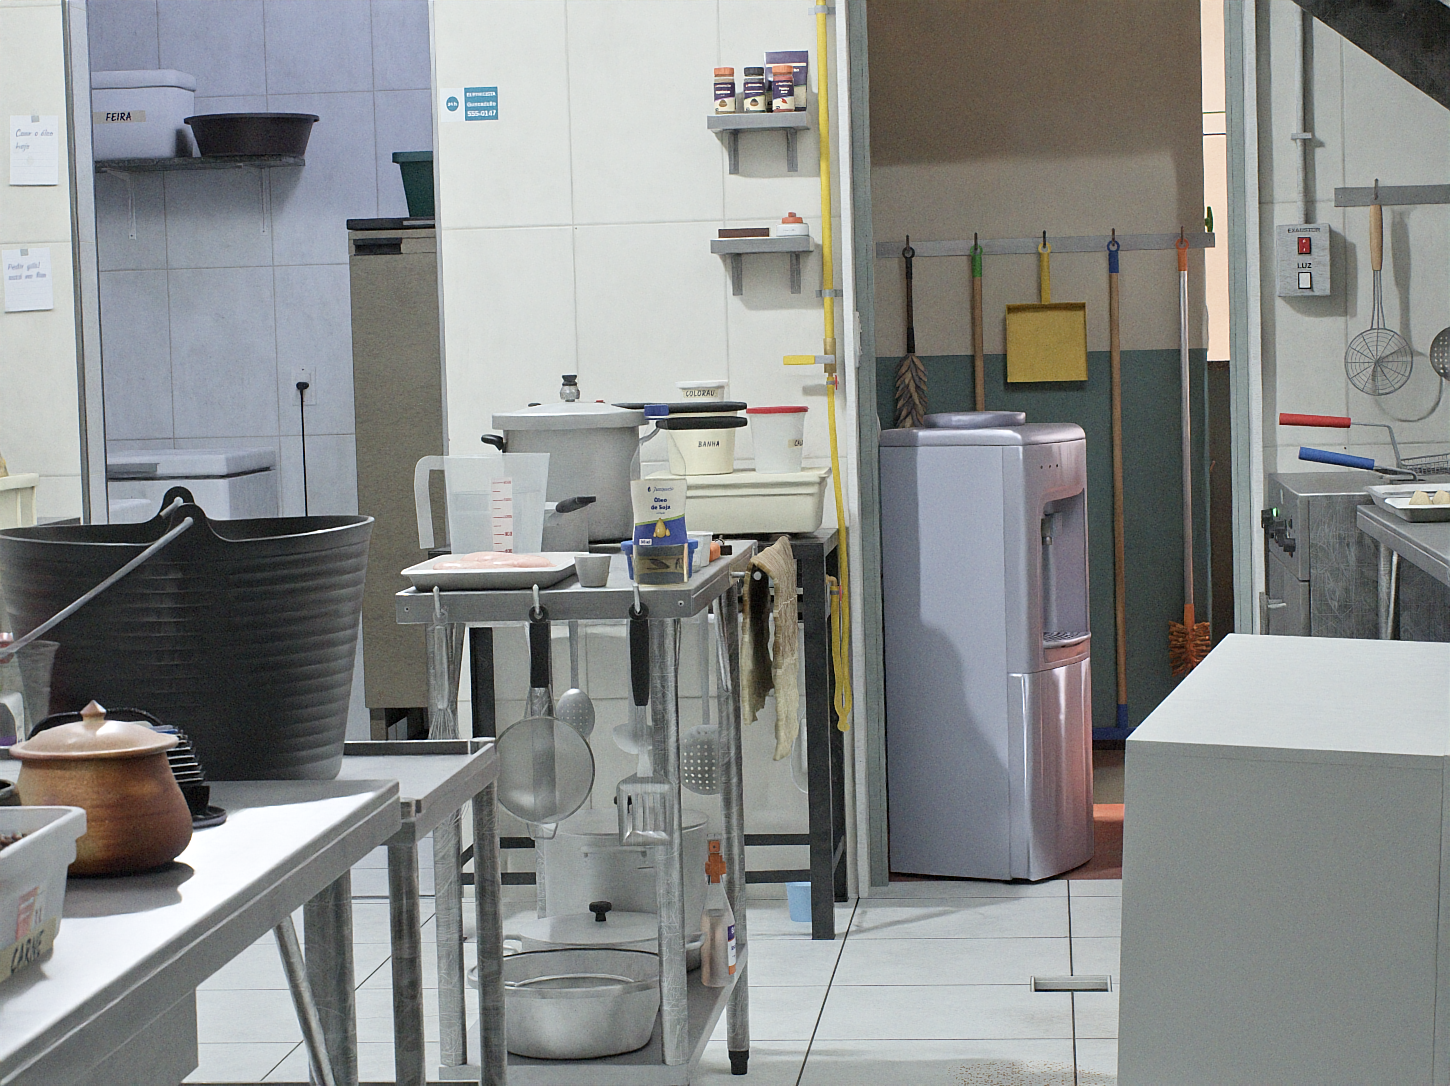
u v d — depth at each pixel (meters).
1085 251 7.933
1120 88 7.900
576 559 4.318
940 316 7.984
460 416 6.860
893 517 6.978
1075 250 7.936
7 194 6.930
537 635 4.232
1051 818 6.925
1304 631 5.767
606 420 4.978
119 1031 1.725
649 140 6.778
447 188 6.829
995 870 6.912
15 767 2.912
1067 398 7.966
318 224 9.520
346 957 2.429
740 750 5.171
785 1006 5.725
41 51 6.900
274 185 9.526
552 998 4.327
